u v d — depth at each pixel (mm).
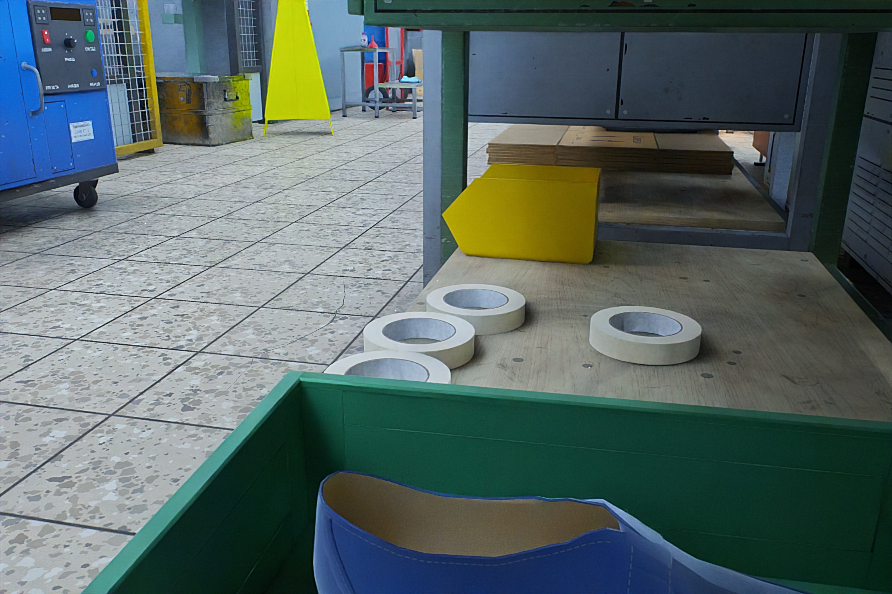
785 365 809
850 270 1898
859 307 989
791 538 456
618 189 1767
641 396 735
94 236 2164
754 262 1188
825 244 1243
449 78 1293
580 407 454
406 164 3464
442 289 967
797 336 889
